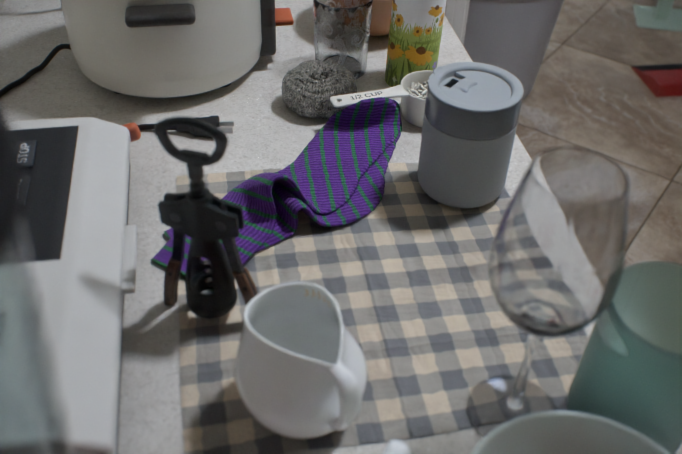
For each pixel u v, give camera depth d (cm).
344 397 52.4
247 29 92.3
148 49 87.0
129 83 90.2
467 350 65.7
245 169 84.2
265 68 100.6
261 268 72.7
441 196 78.7
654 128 260.0
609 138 254.8
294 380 54.1
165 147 57.7
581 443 53.1
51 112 91.6
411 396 62.1
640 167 243.1
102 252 64.4
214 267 63.3
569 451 53.4
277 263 73.2
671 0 314.0
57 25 108.0
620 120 263.1
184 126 88.0
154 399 61.4
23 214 66.2
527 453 53.2
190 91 91.6
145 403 61.1
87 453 51.1
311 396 54.4
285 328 62.1
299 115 91.9
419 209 79.4
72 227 65.2
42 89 95.4
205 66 90.2
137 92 91.0
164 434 59.0
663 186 236.1
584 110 267.3
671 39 308.3
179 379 62.9
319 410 54.7
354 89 93.4
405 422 60.2
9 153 19.9
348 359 56.0
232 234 60.9
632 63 292.9
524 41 247.1
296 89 89.9
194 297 64.9
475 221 78.6
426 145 77.3
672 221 223.7
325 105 90.0
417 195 81.3
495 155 75.2
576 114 265.2
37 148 73.4
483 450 50.6
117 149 75.7
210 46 89.1
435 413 61.0
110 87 91.9
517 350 65.9
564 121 261.7
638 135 256.6
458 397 62.2
